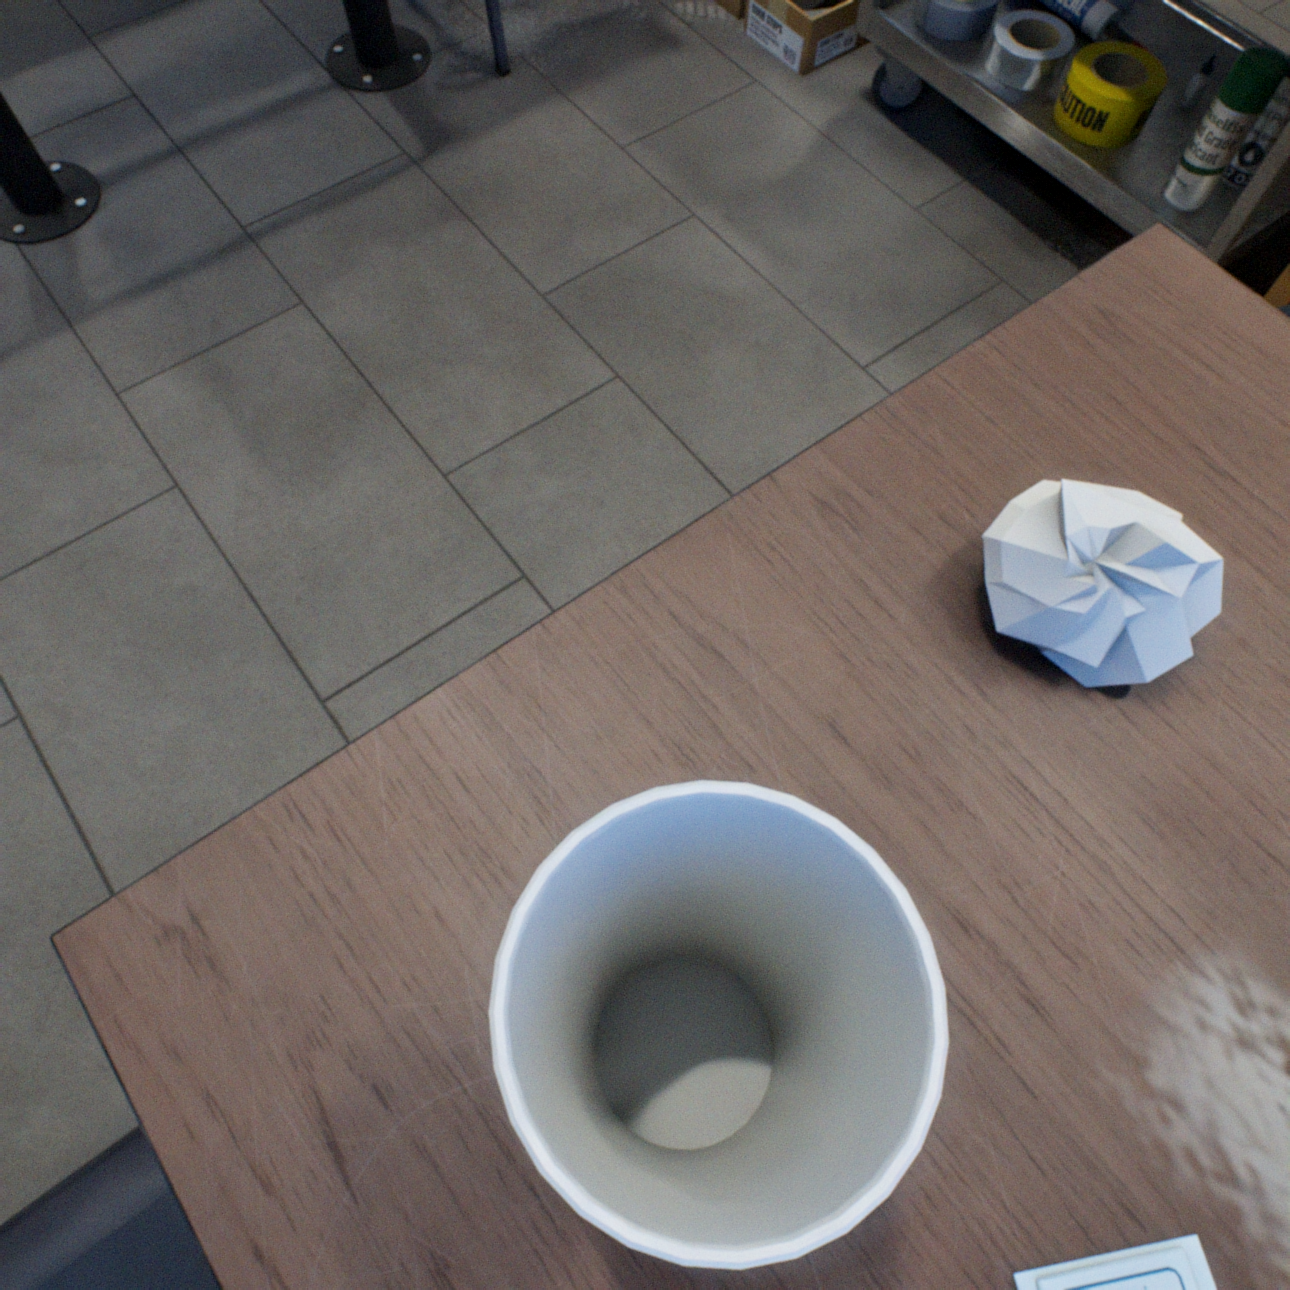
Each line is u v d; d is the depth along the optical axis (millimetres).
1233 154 1312
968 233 1589
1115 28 1524
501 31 1678
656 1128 320
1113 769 384
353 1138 323
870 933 221
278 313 1489
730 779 380
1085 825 374
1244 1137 327
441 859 364
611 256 1553
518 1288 305
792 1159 236
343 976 345
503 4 1837
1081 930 357
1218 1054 338
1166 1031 342
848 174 1646
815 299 1519
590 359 1459
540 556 1307
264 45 1772
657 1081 326
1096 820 375
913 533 431
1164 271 504
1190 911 360
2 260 1528
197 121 1678
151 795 1153
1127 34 1518
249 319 1482
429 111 1699
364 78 1719
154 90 1712
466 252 1552
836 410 1424
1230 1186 321
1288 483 446
